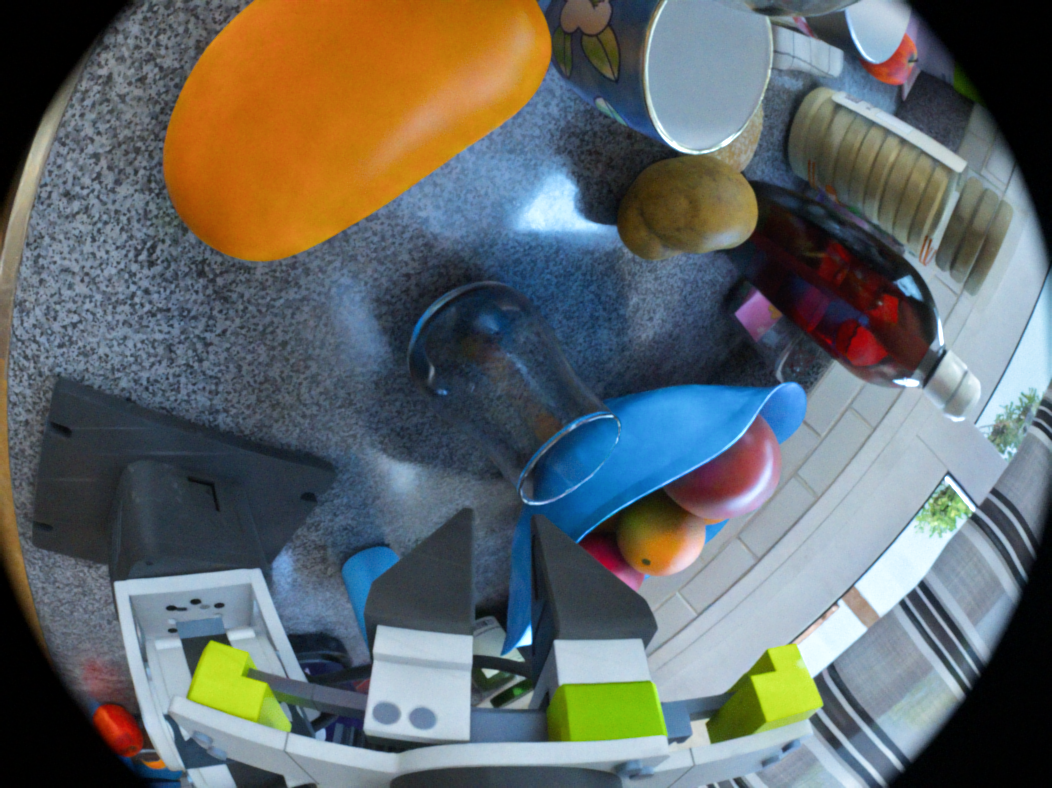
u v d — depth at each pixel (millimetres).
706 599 519
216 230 110
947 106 363
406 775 74
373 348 247
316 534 320
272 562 296
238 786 110
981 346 380
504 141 209
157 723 108
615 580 128
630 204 249
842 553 437
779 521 487
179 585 165
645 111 135
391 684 92
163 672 118
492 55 96
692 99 176
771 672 98
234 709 82
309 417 251
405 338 256
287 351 217
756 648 470
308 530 312
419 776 72
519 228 250
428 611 105
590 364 374
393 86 94
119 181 119
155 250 146
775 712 86
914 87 395
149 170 125
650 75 186
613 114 156
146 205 133
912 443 407
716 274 397
